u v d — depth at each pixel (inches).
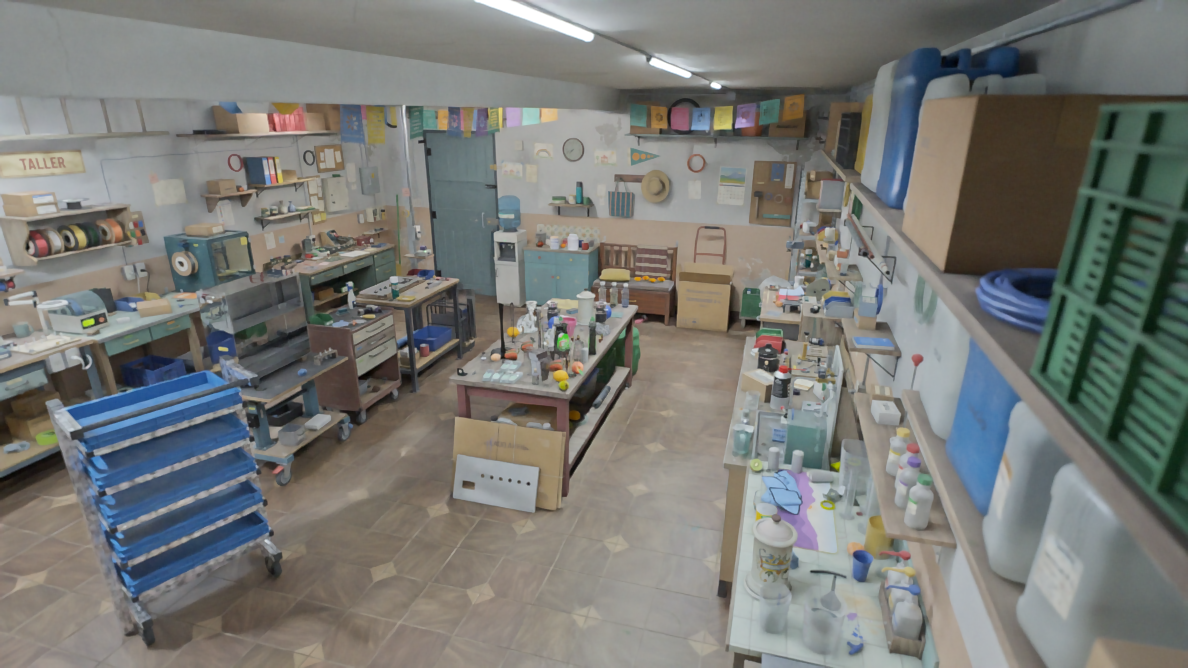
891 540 86.63
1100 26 46.22
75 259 185.92
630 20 68.16
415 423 195.44
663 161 283.36
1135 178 18.05
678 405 209.67
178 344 221.44
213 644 114.22
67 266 184.01
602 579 131.40
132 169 199.47
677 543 142.53
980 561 34.52
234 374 117.15
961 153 36.48
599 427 194.42
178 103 212.18
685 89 269.83
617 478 167.50
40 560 134.68
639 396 215.90
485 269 326.54
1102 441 18.08
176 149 213.18
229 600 124.44
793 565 85.99
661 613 122.57
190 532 114.28
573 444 168.67
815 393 144.53
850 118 106.71
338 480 165.02
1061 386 21.67
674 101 273.64
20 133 169.35
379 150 319.69
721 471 171.40
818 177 232.25
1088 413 19.72
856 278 152.66
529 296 303.58
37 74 63.37
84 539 141.37
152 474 106.83
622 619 121.00
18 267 172.09
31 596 124.80
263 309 170.01
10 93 61.35
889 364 110.16
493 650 113.69
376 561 135.66
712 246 290.08
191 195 220.37
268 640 115.20
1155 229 17.21
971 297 33.10
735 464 115.66
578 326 193.49
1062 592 26.80
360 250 289.51
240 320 158.90
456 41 91.37
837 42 86.48
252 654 112.22
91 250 182.84
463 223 320.73
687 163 279.70
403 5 60.19
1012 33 65.03
